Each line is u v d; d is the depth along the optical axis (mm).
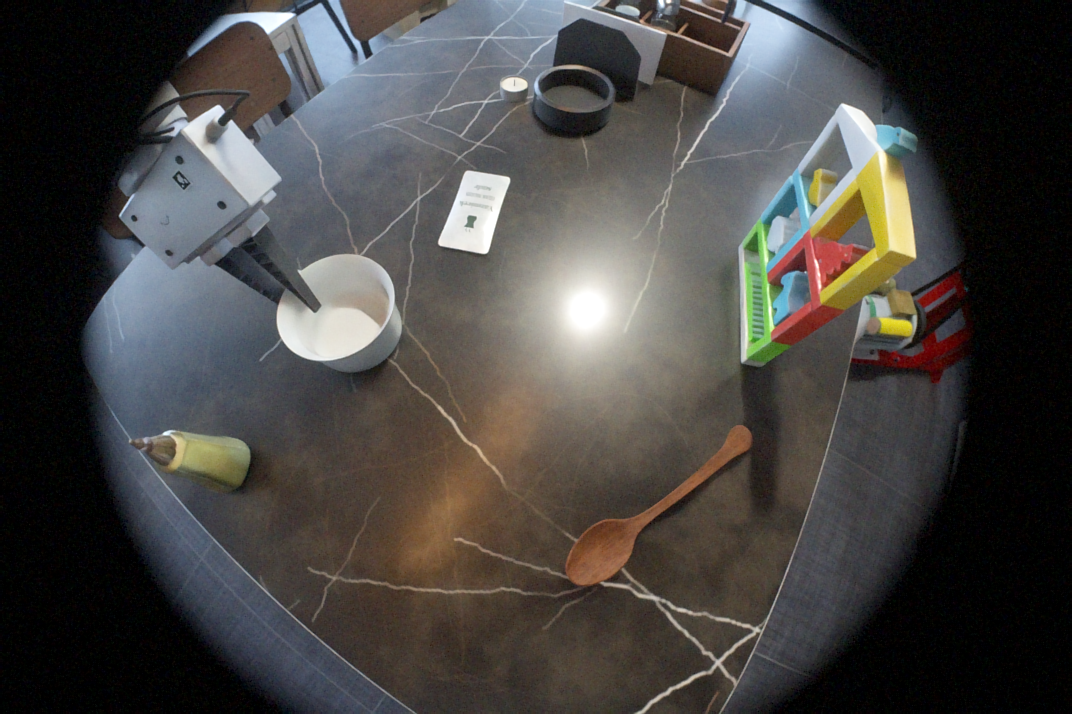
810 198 292
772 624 873
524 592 282
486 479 314
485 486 312
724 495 312
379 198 430
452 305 377
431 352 357
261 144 468
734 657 262
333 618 268
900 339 1013
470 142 469
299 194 432
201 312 368
